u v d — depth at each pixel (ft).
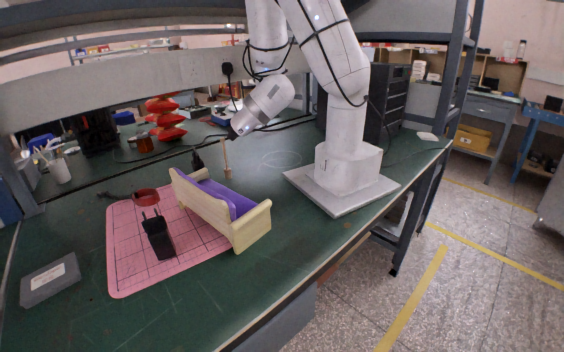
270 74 1.705
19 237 1.324
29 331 0.776
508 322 2.871
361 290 3.729
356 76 1.046
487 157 6.886
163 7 2.091
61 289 0.984
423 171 1.961
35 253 1.200
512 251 4.068
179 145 2.971
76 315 0.881
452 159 7.957
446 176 6.888
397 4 2.572
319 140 2.661
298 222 1.432
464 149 7.392
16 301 0.895
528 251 3.998
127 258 1.187
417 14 2.458
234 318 0.912
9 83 1.271
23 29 1.517
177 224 1.437
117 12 1.922
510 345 2.574
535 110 5.060
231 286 1.050
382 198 1.614
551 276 3.382
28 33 1.682
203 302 0.977
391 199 1.598
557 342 2.389
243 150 2.483
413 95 2.917
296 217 1.475
